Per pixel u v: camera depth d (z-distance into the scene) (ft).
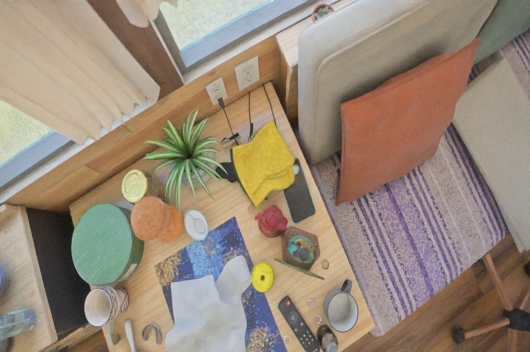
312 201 2.733
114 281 2.400
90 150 2.267
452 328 4.371
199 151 2.443
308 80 2.040
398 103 2.196
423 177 3.264
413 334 4.366
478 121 3.113
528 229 2.888
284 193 2.749
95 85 1.647
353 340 2.545
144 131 2.497
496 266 4.529
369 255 3.133
